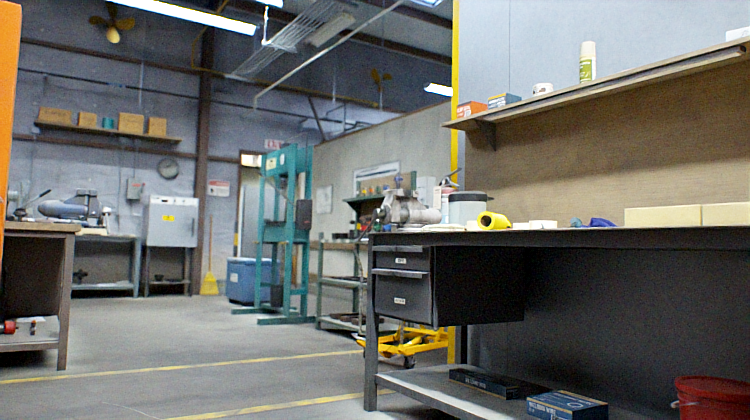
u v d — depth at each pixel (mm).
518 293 2547
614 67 2357
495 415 2020
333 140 8792
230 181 9106
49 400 2634
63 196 7768
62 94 7830
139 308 6451
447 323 2306
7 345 3112
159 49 8601
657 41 2194
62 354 3255
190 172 8761
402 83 11166
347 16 7426
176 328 5014
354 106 10509
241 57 9326
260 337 4658
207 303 7224
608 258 2322
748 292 1851
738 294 1878
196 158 8809
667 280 2096
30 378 3037
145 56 8481
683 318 2034
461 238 2128
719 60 1823
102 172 8065
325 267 8738
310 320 5673
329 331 5104
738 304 1876
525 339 2684
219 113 9066
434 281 2283
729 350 1890
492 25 3035
